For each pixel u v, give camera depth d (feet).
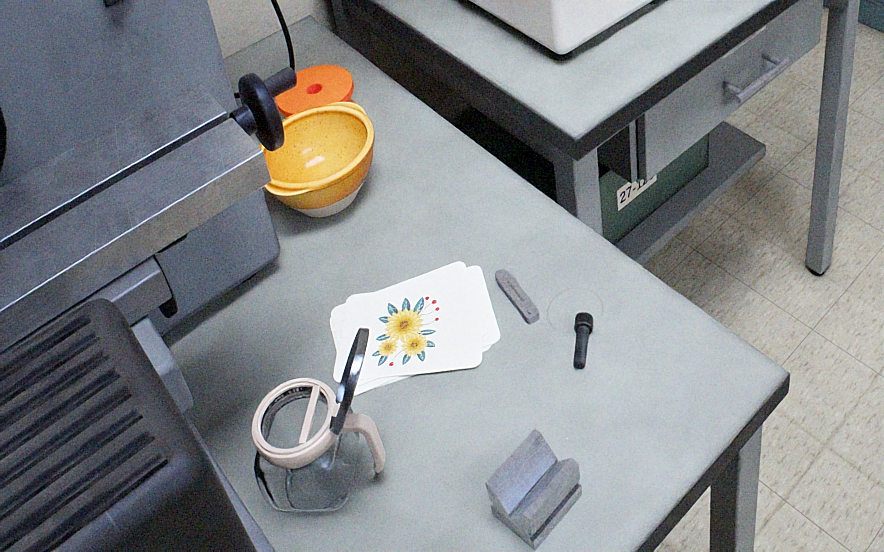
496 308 2.907
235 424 2.490
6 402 1.080
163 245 1.884
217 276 2.749
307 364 2.683
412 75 5.076
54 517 0.962
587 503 2.379
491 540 2.277
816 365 5.287
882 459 4.795
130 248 1.817
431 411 2.582
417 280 2.969
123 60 2.279
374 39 4.773
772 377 2.735
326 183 3.021
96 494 0.995
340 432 2.103
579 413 2.606
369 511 2.315
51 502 0.970
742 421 2.607
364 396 2.606
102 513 0.978
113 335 1.195
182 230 1.915
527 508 2.213
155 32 2.334
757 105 7.296
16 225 1.788
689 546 4.372
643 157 3.720
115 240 1.781
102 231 1.794
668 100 3.701
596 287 2.998
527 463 2.337
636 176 3.783
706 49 3.682
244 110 2.168
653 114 3.647
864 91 7.496
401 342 2.759
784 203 6.392
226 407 2.533
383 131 3.608
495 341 2.790
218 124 2.139
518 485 2.302
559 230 3.204
